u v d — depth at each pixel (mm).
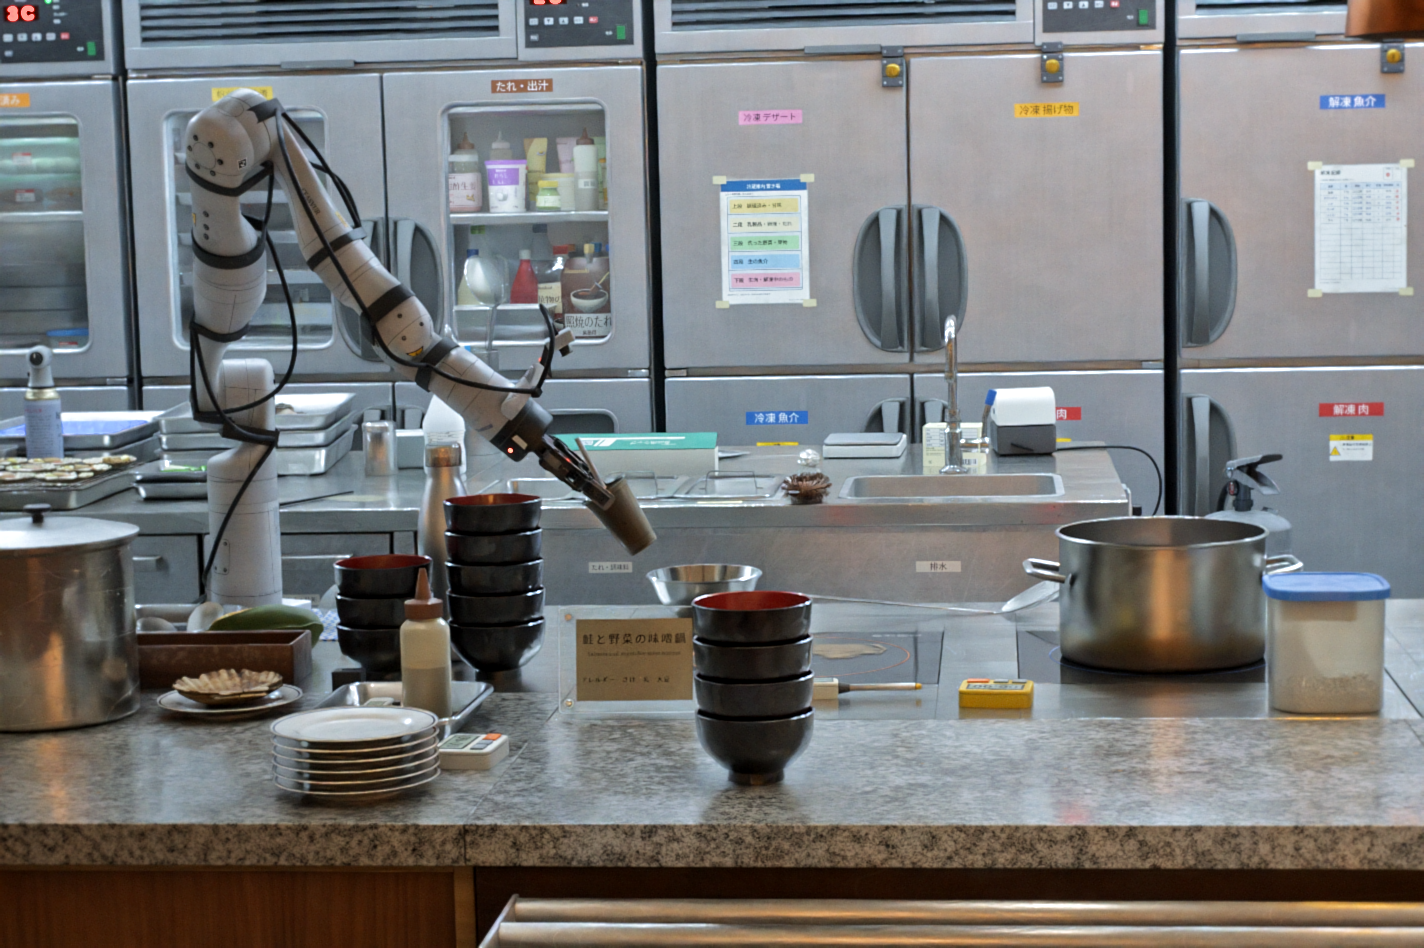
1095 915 2283
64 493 4579
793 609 2468
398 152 6354
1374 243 6140
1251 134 6140
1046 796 2427
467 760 2595
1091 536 3189
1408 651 3092
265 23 6374
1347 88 6105
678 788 2494
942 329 6266
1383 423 6187
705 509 4452
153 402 6491
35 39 6412
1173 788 2446
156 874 2492
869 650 3175
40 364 4975
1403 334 6158
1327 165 6130
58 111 6429
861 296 6275
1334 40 6127
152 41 6401
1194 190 6169
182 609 3451
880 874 2380
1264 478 5464
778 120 6250
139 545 4571
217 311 3347
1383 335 6163
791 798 2443
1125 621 2997
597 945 2252
